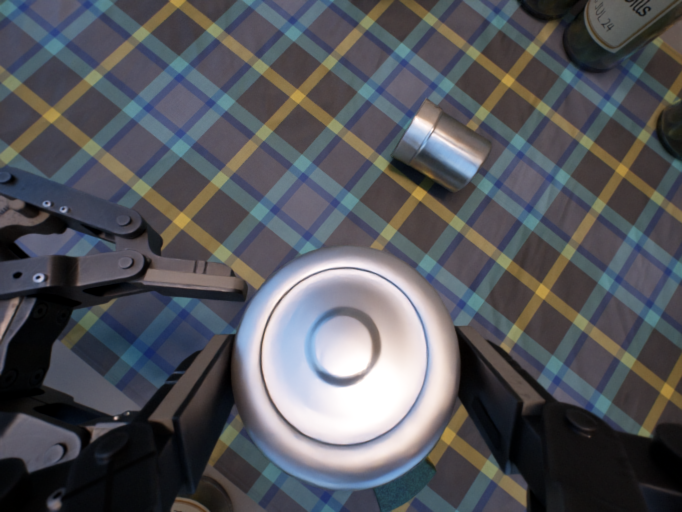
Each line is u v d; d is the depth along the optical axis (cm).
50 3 32.9
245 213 31.8
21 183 10.8
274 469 28.9
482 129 35.5
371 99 34.8
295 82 34.2
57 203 10.9
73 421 10.0
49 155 30.8
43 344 10.5
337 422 7.7
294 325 9.1
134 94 32.4
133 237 11.5
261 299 9.4
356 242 32.5
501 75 36.7
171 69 33.1
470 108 35.7
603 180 36.1
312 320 9.2
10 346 9.2
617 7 30.9
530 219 34.6
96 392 28.5
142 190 31.2
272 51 34.5
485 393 7.4
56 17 32.8
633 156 36.8
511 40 37.5
